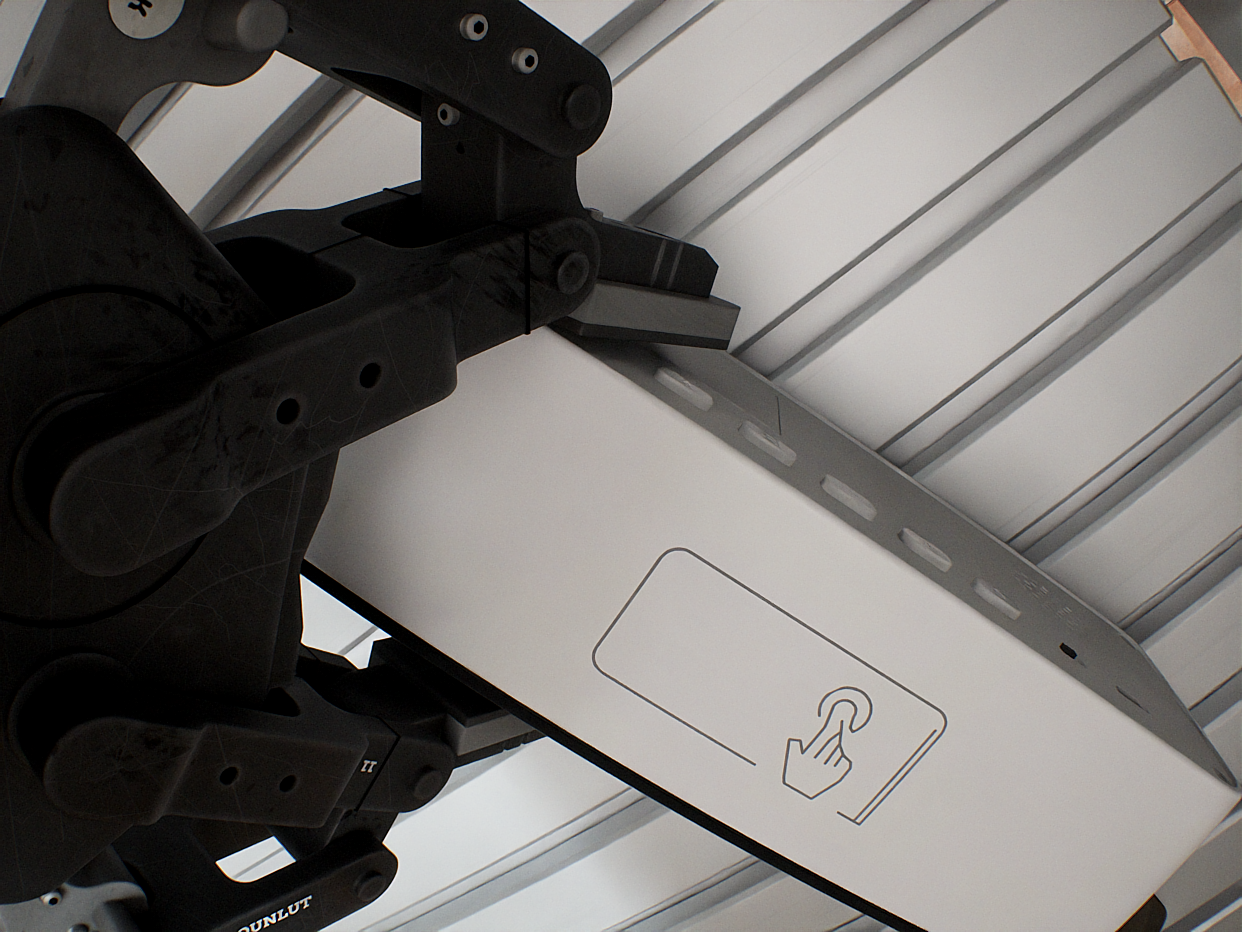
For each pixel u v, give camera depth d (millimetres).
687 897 238
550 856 234
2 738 76
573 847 230
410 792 127
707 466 123
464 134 105
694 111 178
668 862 221
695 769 133
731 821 135
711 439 122
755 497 123
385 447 129
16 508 70
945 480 189
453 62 86
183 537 76
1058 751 125
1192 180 165
